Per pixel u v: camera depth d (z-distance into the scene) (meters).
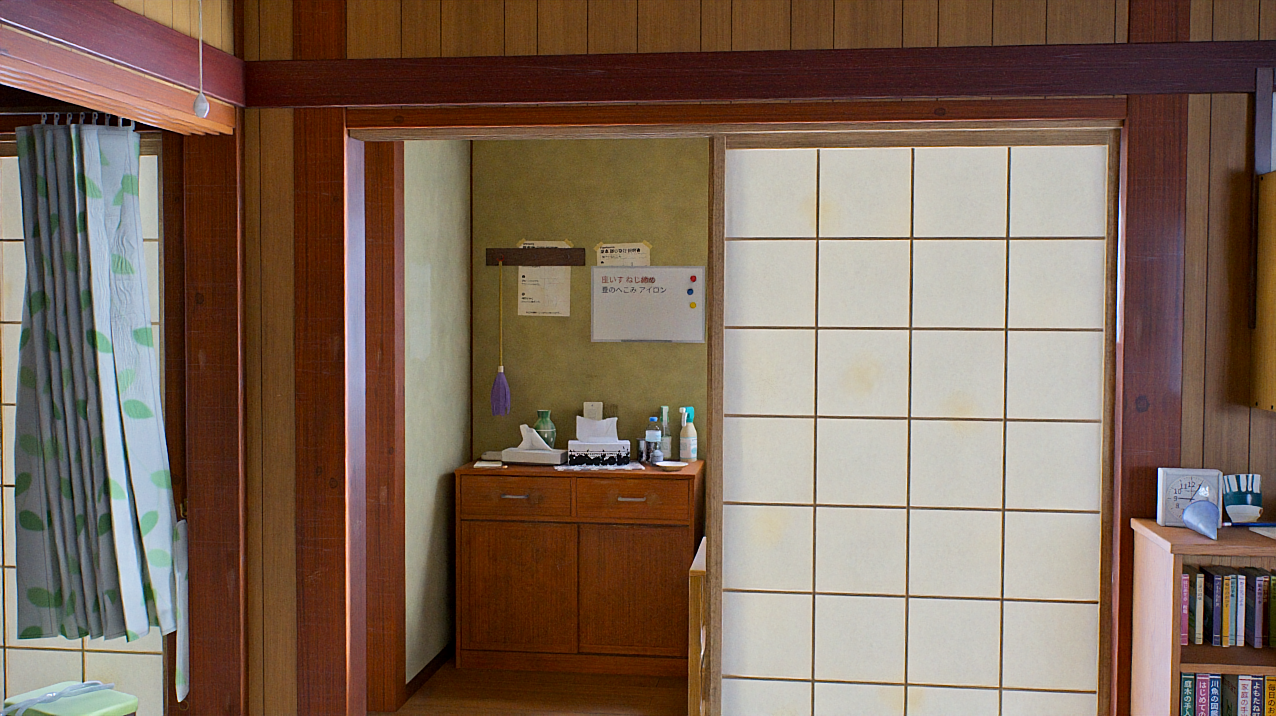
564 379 5.027
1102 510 2.841
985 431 2.882
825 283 2.914
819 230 2.911
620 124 2.909
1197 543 2.491
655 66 2.875
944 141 2.854
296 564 3.043
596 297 4.988
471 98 2.931
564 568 4.617
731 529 2.963
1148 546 2.675
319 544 3.033
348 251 3.018
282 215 3.022
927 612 2.914
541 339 5.032
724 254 2.925
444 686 4.447
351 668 3.065
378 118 2.979
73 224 2.924
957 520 2.897
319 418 3.021
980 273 2.870
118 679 3.171
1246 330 2.758
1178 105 2.750
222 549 3.031
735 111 2.874
